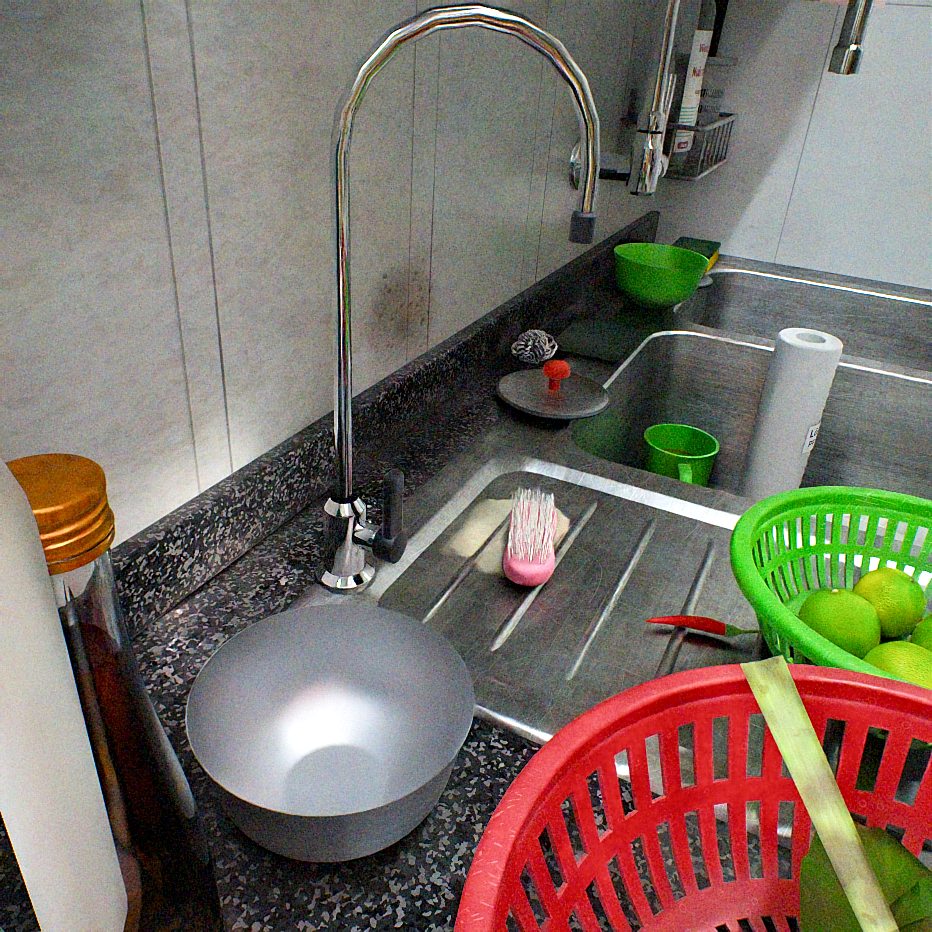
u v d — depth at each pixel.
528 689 0.426
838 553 0.512
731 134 1.219
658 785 0.375
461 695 0.352
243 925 0.309
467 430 0.690
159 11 0.367
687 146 1.054
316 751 0.378
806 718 0.262
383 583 0.502
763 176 1.223
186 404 0.453
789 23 1.127
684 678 0.318
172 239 0.411
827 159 1.176
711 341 0.938
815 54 1.129
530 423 0.704
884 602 0.457
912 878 0.310
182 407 0.450
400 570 0.516
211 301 0.448
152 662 0.428
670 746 0.318
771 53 1.152
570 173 0.916
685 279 0.966
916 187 1.142
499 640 0.463
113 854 0.188
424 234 0.649
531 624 0.480
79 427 0.390
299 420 0.559
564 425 0.704
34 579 0.143
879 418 0.888
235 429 0.498
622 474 0.634
